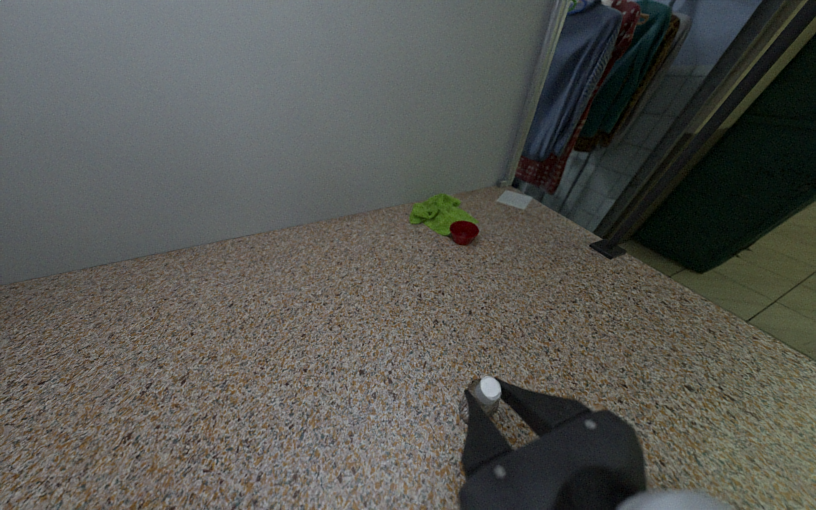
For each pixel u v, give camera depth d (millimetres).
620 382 327
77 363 362
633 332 387
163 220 538
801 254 1722
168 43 373
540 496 114
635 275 492
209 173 511
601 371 339
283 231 654
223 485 252
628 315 414
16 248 471
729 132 1304
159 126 433
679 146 1214
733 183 1337
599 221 1834
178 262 554
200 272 524
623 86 1183
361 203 710
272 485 251
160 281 504
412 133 624
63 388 334
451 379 334
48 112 374
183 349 378
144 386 334
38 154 399
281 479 255
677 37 1081
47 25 324
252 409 308
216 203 556
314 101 496
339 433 286
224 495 246
